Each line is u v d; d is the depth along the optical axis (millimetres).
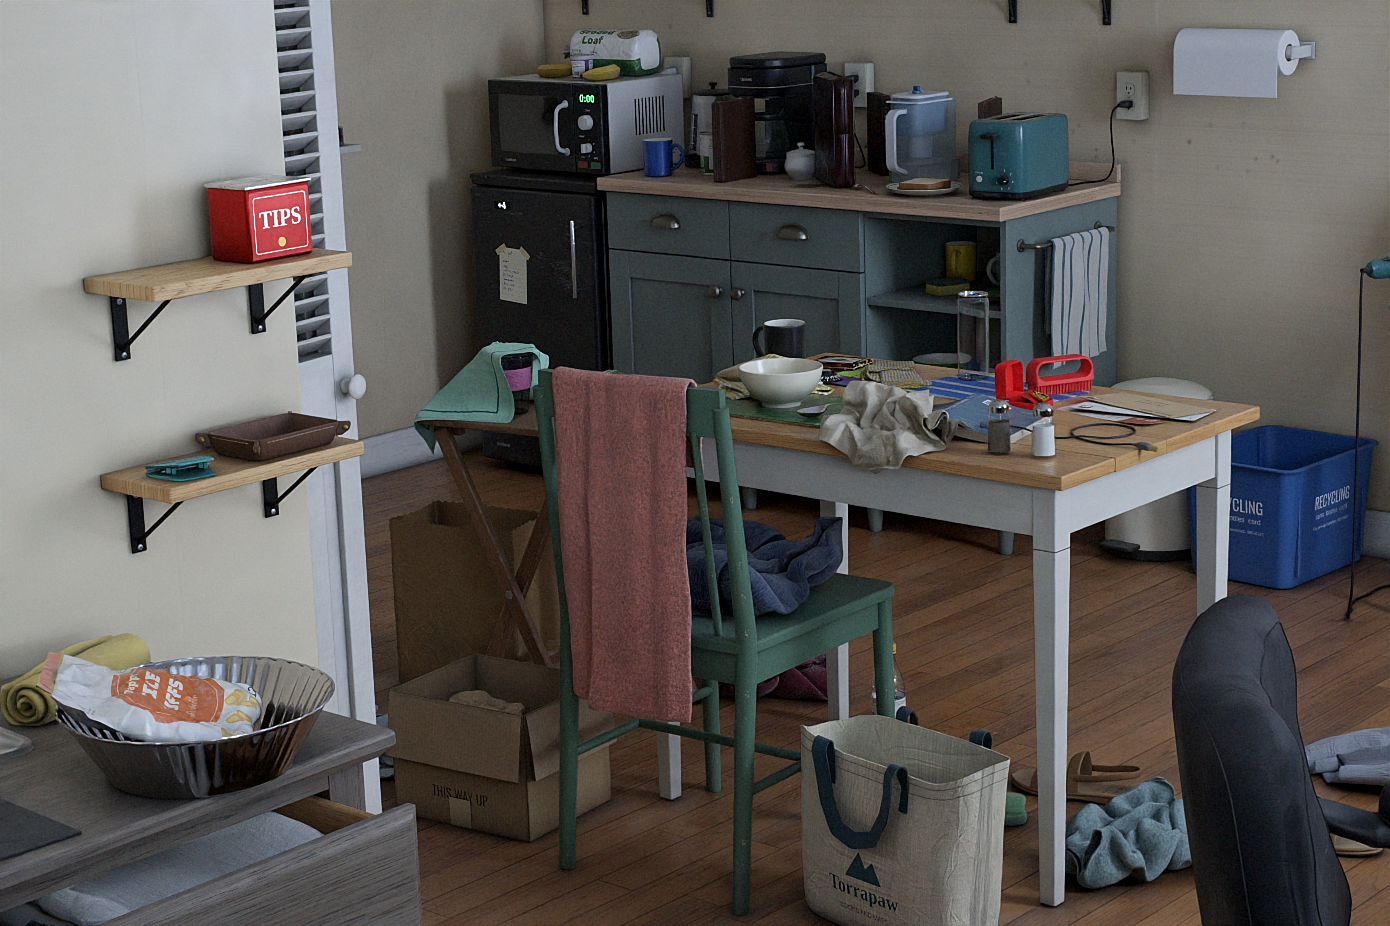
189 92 3038
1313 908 2322
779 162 6861
